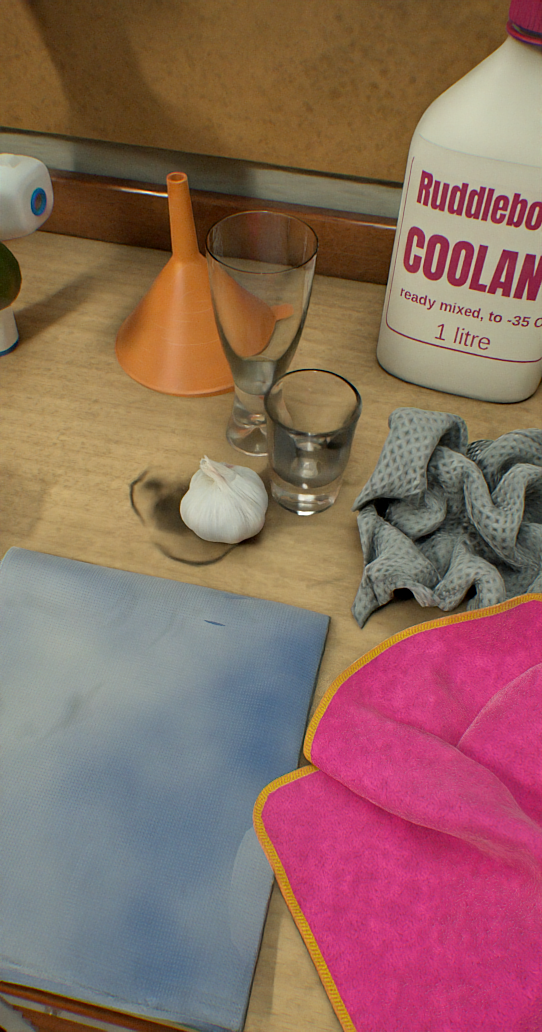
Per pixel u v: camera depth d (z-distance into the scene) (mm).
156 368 558
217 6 524
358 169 583
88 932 340
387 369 573
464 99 436
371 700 412
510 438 480
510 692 389
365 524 447
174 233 521
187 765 389
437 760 367
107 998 329
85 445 528
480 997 315
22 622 434
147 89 574
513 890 334
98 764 388
